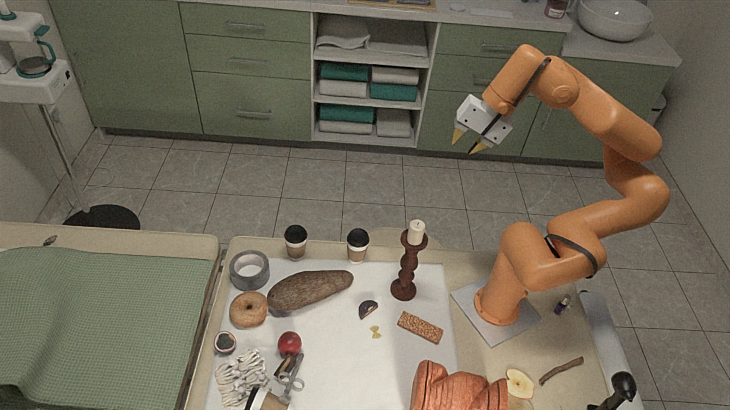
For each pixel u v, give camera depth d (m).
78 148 2.618
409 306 1.383
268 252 1.482
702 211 2.599
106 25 2.325
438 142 2.784
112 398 1.124
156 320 1.271
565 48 2.365
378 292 1.408
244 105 2.632
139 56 2.438
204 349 1.255
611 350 1.417
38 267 1.279
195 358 1.579
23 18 1.597
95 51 2.421
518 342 1.334
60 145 1.957
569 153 2.825
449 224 2.566
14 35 1.569
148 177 2.643
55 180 2.425
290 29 2.329
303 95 2.581
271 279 1.412
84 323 1.249
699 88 2.676
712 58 2.592
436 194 2.720
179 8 2.278
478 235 2.528
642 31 2.393
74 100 2.545
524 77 0.983
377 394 1.202
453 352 1.296
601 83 2.502
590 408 1.212
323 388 1.202
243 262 1.421
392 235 1.812
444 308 1.388
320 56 2.456
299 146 2.908
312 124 2.732
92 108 2.659
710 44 2.613
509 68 0.995
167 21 2.309
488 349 1.312
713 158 2.541
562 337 1.355
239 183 2.663
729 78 2.467
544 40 2.347
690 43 2.769
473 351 1.304
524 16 2.299
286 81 2.524
